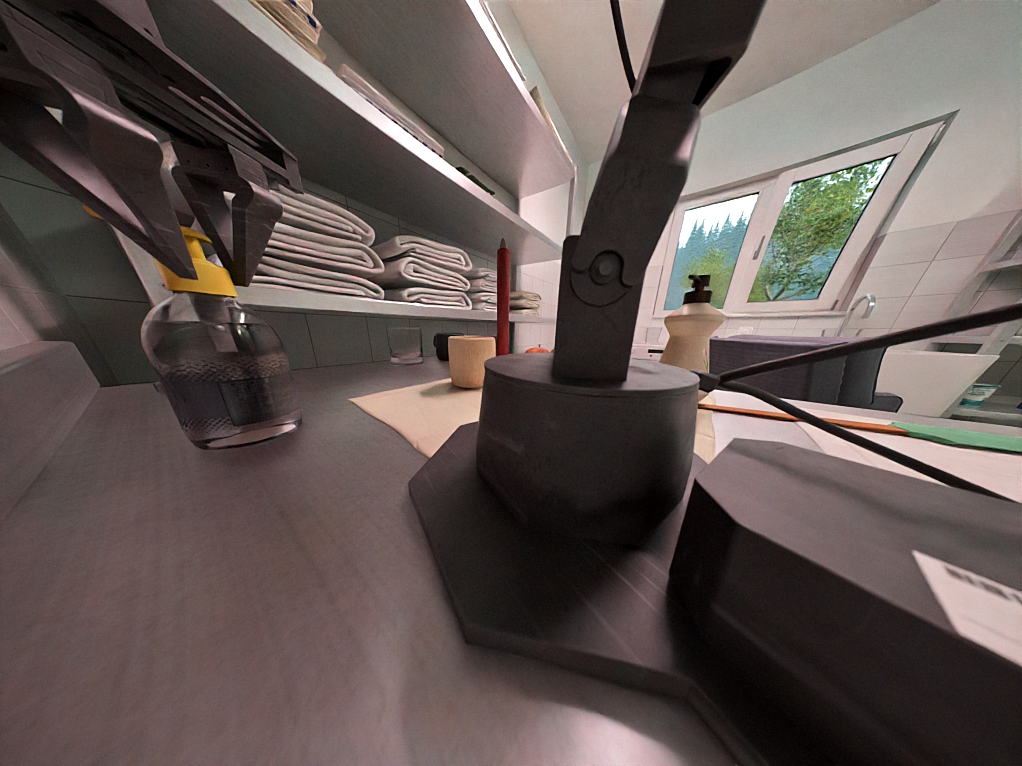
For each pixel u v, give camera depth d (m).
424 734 0.064
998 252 1.483
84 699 0.074
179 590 0.096
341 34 0.790
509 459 0.114
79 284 0.563
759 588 0.063
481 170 1.371
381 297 0.719
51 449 0.182
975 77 1.473
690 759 0.063
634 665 0.069
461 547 0.101
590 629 0.076
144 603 0.093
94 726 0.070
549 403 0.096
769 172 1.857
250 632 0.083
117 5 0.142
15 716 0.073
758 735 0.061
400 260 0.755
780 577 0.059
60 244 0.547
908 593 0.051
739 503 0.071
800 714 0.062
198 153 0.174
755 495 0.075
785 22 1.470
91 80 0.129
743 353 1.014
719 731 0.064
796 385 0.824
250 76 0.486
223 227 0.189
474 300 1.137
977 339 1.422
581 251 0.087
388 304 0.646
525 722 0.066
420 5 0.711
